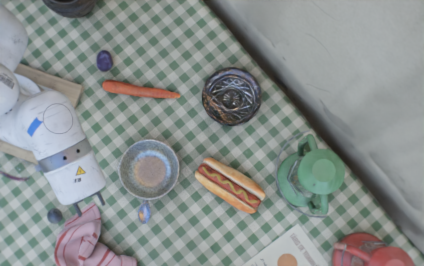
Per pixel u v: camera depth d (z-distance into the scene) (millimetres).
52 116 773
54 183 802
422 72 719
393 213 1302
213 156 1201
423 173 963
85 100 1224
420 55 693
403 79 778
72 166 793
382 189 1242
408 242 1168
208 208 1184
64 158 778
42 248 1176
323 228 1175
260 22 1150
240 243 1172
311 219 1178
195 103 1220
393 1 659
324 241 1171
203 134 1209
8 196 1193
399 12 665
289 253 1167
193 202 1186
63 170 791
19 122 788
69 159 781
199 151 1203
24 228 1183
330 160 957
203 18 1249
